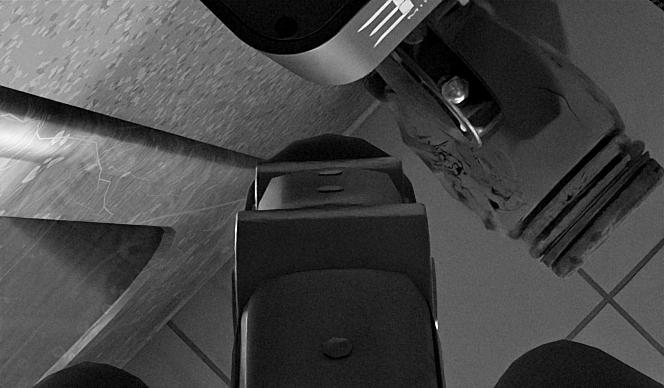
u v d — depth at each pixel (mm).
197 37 517
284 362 128
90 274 728
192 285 815
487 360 841
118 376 196
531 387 197
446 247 845
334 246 139
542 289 842
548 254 751
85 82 465
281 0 343
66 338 728
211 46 536
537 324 841
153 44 487
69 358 730
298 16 342
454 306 843
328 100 751
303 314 132
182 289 810
